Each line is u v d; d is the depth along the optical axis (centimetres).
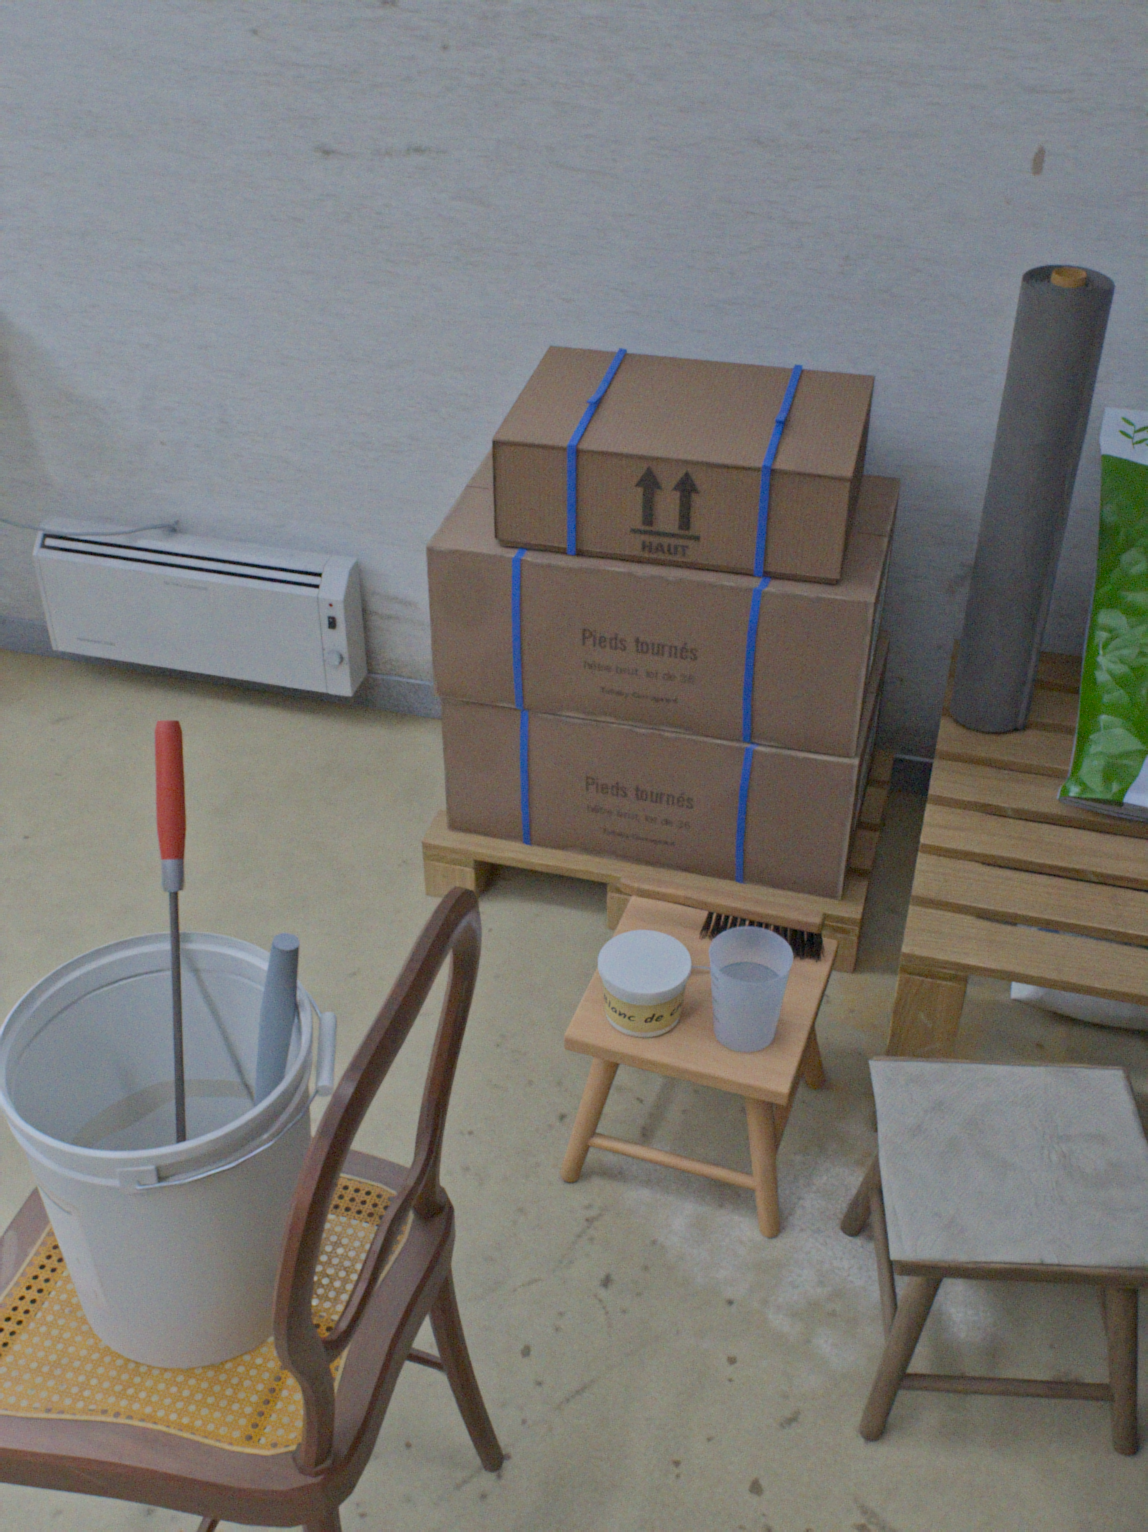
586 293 268.1
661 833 266.0
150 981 161.1
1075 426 230.3
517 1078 250.0
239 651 316.0
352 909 280.4
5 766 312.5
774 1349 213.1
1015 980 218.7
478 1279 221.5
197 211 277.8
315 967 269.1
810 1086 248.3
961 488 270.3
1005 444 233.9
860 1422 203.6
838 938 264.6
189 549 310.0
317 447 297.9
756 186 251.4
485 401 283.9
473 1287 220.5
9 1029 150.5
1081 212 241.5
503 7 246.2
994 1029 258.4
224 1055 166.7
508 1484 198.5
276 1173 149.0
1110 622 244.1
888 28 234.2
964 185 243.5
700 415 240.9
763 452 231.3
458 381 283.0
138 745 317.9
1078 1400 207.6
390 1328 161.9
